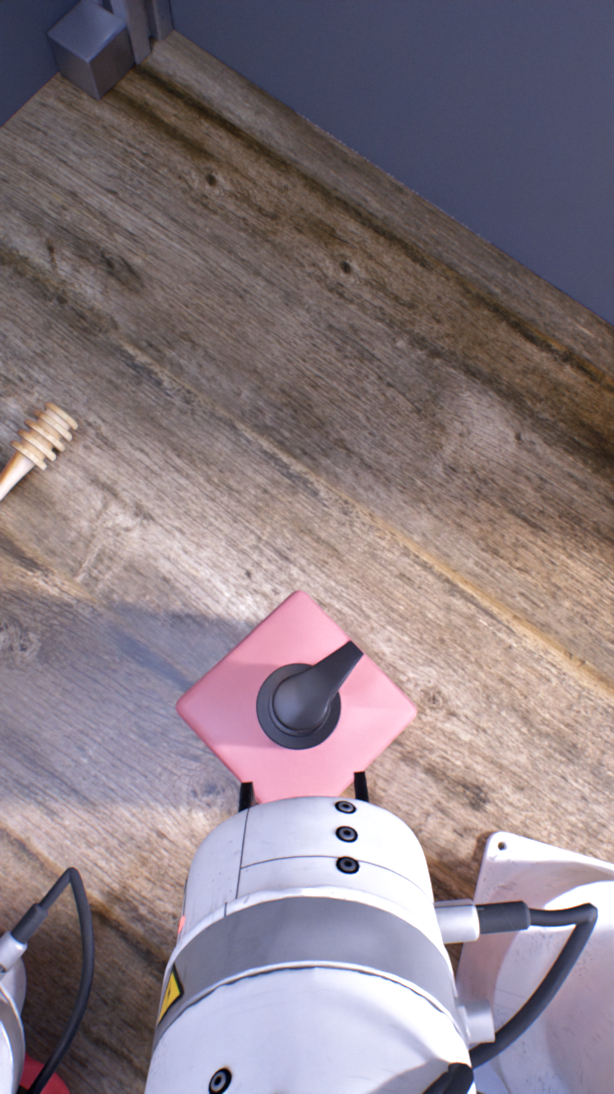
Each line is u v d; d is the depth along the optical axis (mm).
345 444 529
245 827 251
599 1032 324
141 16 560
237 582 505
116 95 583
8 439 520
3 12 516
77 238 556
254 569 507
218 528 512
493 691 495
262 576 506
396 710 365
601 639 506
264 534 513
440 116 502
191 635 496
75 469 518
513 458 531
